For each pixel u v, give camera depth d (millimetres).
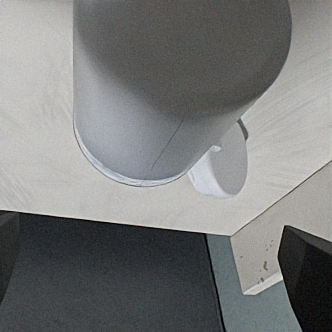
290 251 109
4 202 288
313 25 202
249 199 333
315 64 224
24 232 351
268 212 347
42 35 186
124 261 381
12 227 105
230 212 346
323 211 300
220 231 373
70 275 350
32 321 317
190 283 401
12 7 173
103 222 392
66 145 249
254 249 354
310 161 300
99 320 341
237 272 392
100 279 361
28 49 191
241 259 365
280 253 116
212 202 328
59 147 249
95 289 354
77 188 287
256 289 350
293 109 251
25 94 212
